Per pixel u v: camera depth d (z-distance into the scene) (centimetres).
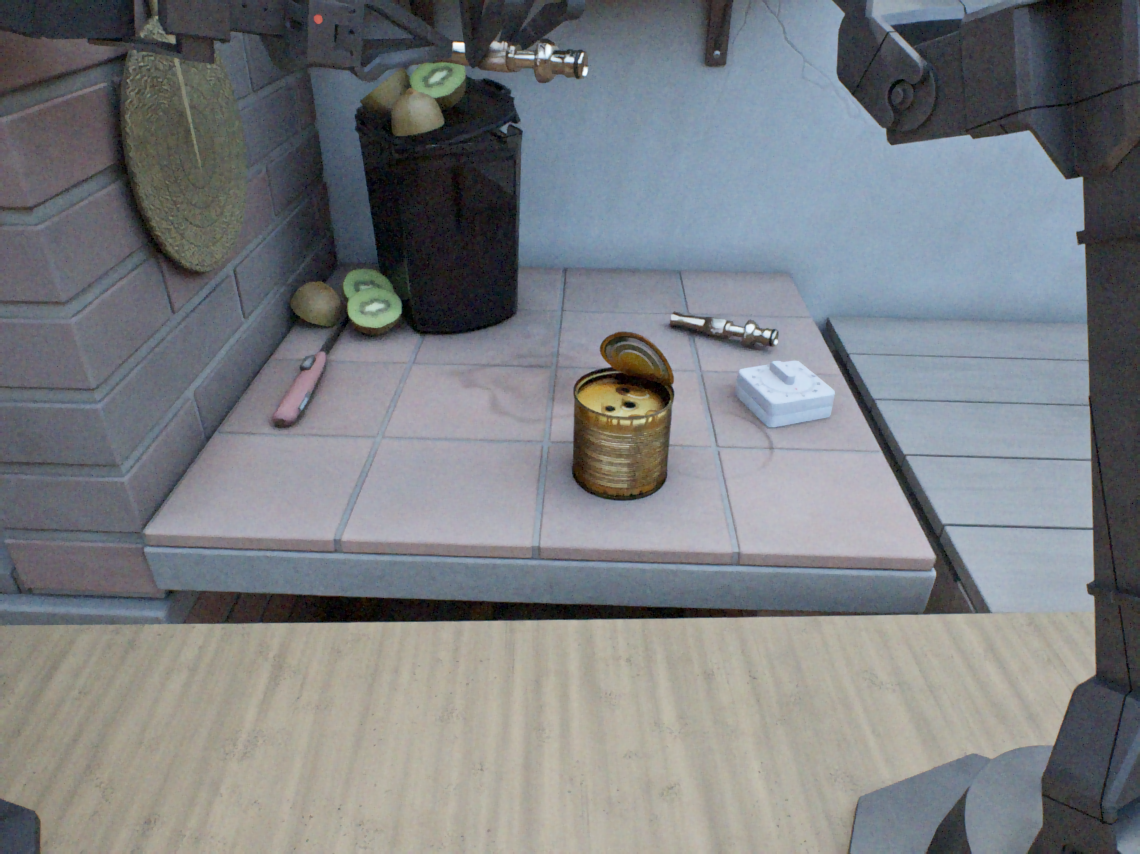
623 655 56.8
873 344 104.0
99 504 61.6
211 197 69.7
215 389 74.8
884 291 109.8
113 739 50.4
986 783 39.6
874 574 61.5
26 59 48.3
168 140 62.3
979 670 56.0
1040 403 92.2
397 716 52.3
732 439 73.8
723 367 85.4
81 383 55.9
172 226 63.3
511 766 49.3
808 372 79.1
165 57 61.5
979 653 57.3
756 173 102.0
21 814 45.1
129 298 60.0
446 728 51.5
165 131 61.8
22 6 39.8
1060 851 32.3
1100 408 29.7
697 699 53.7
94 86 55.2
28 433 58.2
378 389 80.6
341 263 109.0
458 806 47.0
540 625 59.1
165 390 65.6
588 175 102.8
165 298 65.9
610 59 95.5
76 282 53.7
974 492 77.5
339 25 49.5
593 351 88.1
